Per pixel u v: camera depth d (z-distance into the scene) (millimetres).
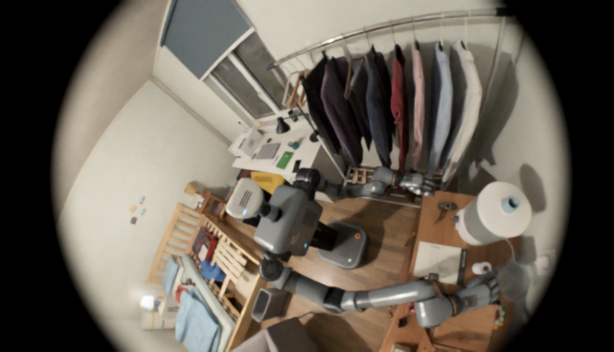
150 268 1831
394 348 369
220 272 1903
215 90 1680
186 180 2401
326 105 665
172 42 1011
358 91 650
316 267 1622
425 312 261
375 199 1586
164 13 705
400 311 463
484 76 535
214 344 1111
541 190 277
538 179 295
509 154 494
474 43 440
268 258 563
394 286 376
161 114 1889
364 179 1736
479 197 350
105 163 1308
